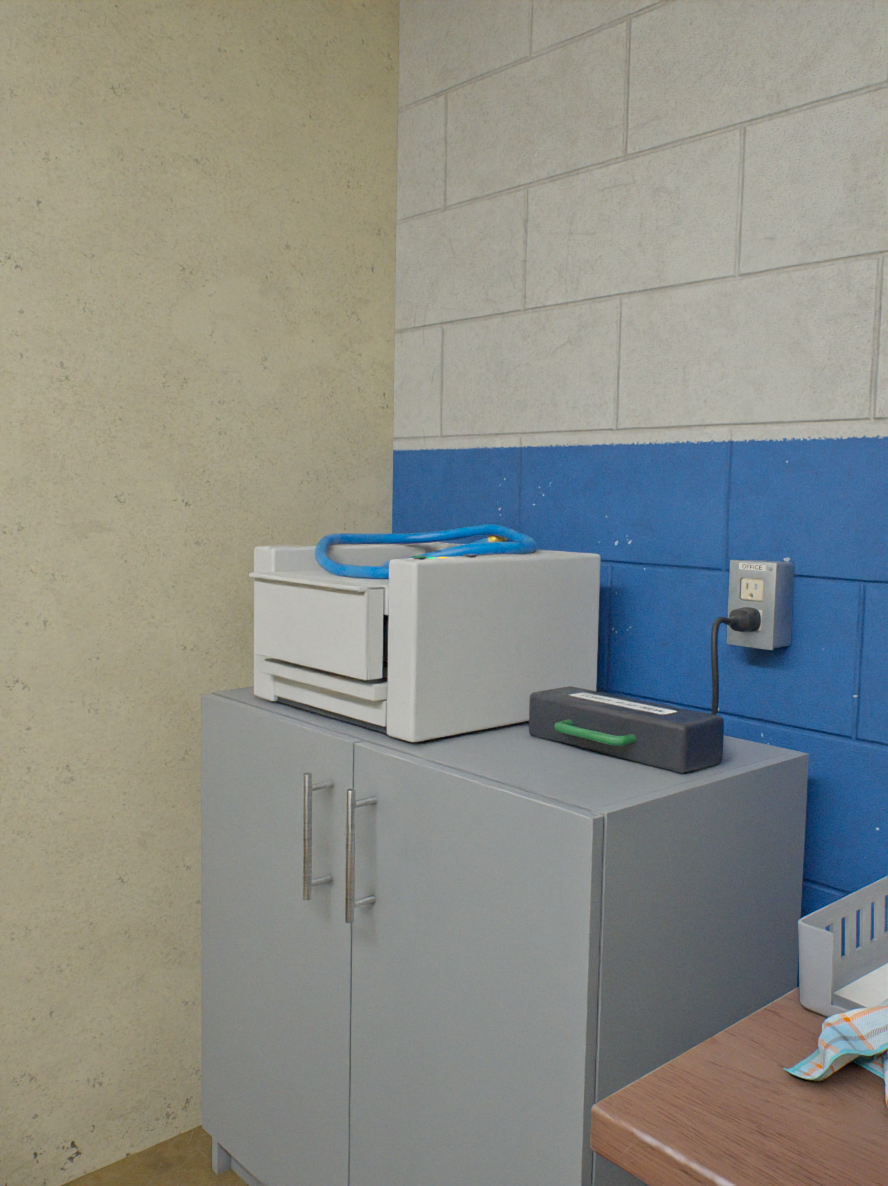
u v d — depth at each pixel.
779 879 1.301
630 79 1.556
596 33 1.599
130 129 1.616
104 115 1.588
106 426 1.629
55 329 1.564
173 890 1.772
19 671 1.570
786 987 1.335
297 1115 1.485
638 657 1.595
